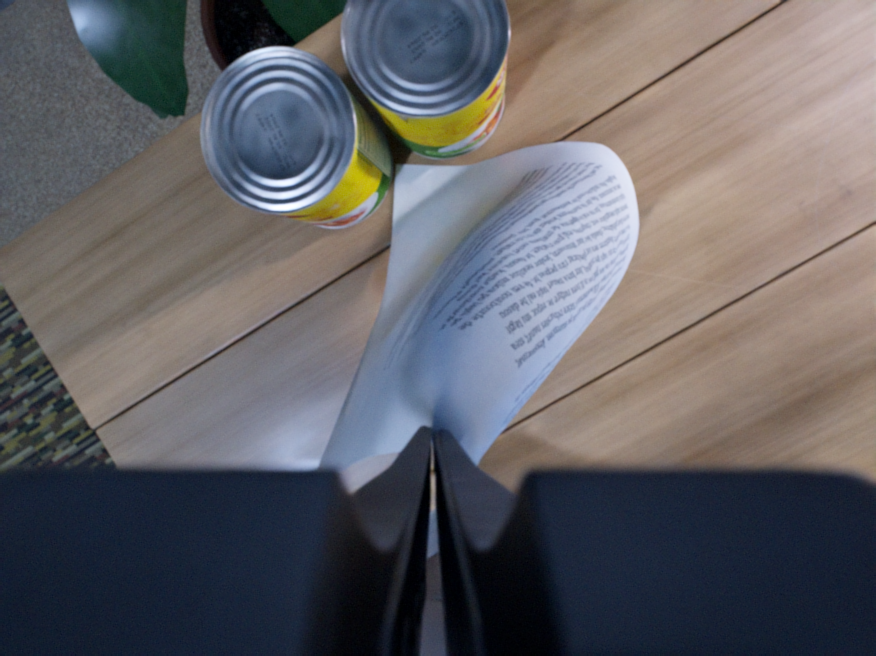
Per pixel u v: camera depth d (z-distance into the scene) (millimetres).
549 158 302
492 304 172
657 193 350
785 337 350
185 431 390
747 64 340
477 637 51
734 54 340
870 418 349
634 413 362
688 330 355
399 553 67
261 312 378
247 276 377
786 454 355
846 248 343
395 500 84
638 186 351
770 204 345
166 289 383
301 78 265
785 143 341
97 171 1163
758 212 346
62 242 387
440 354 153
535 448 369
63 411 1207
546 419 367
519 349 165
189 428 390
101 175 1163
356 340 374
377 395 205
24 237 389
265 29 870
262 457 386
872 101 335
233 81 268
